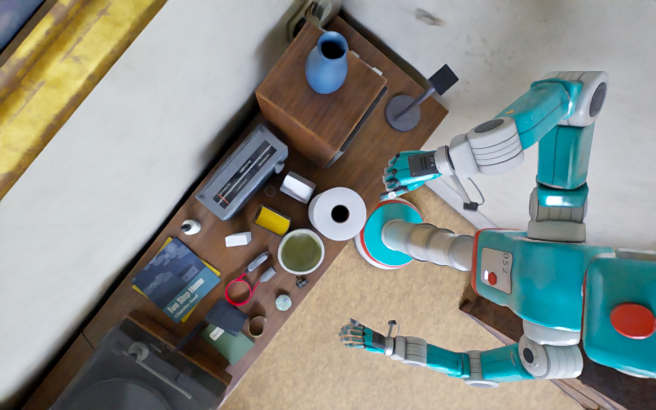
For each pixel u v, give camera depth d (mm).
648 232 930
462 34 777
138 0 295
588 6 545
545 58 683
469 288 1867
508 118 394
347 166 971
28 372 813
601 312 416
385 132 981
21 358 715
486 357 749
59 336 834
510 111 422
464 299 1865
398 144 986
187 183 899
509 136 383
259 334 947
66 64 282
